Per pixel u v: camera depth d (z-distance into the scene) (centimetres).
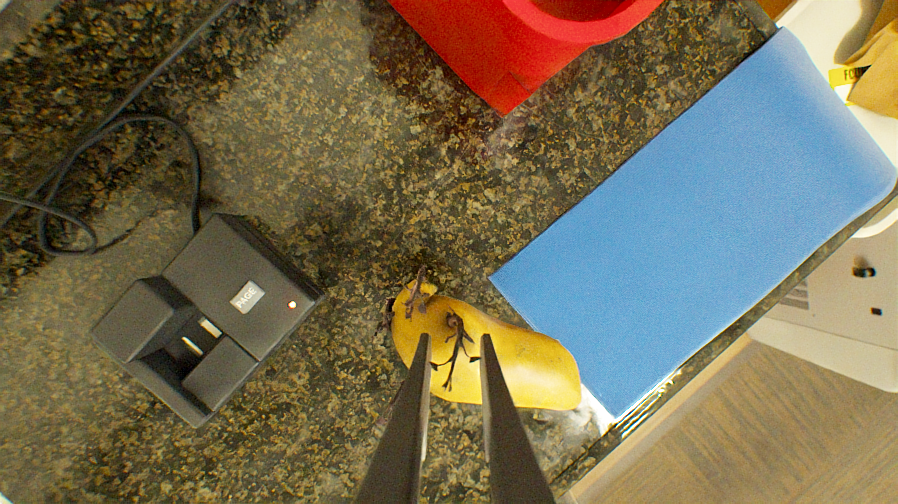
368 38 35.4
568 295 37.3
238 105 35.5
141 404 37.1
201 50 35.0
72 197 35.6
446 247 36.9
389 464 12.6
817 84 36.9
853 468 137.9
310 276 36.7
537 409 38.3
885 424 137.1
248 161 35.8
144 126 35.3
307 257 36.6
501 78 28.0
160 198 35.8
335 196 36.3
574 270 37.2
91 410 37.0
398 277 37.0
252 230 35.2
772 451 136.6
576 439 38.6
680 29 36.2
